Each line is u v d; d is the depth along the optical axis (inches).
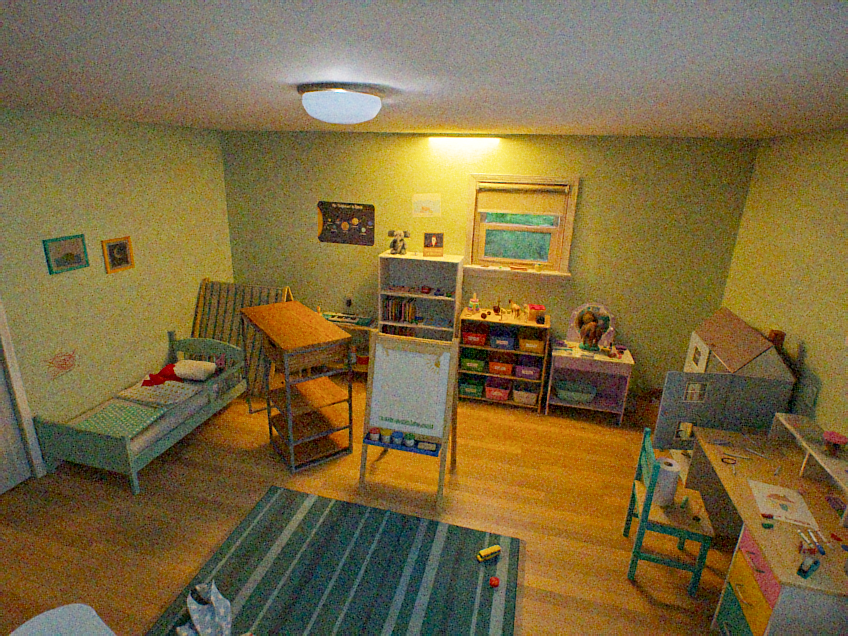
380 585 98.55
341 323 182.13
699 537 94.11
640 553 99.81
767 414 109.91
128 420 131.84
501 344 166.77
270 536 110.54
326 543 109.05
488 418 165.66
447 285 178.67
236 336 178.62
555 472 137.27
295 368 125.50
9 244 114.78
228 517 116.25
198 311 182.20
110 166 139.81
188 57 50.80
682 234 153.53
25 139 115.67
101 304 141.96
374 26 37.45
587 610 94.33
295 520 115.75
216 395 153.75
